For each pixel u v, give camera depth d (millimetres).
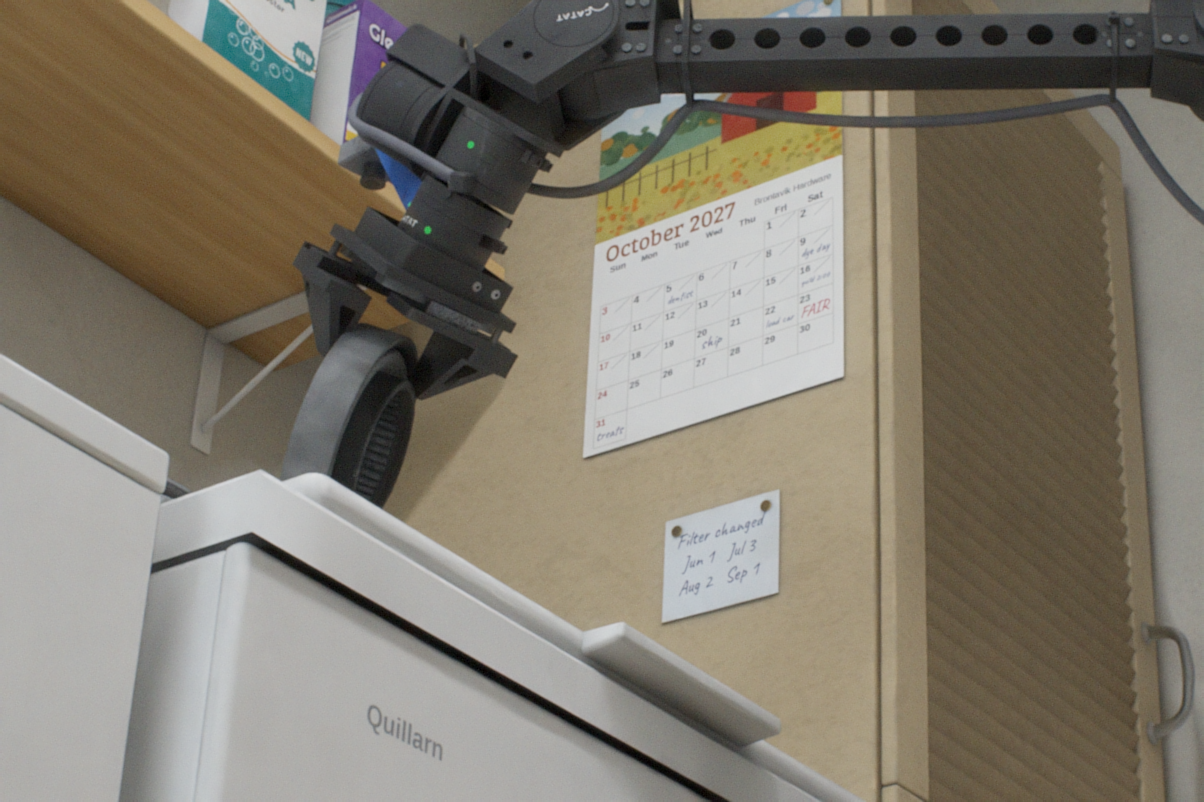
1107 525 2229
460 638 1208
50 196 2029
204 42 1910
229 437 2198
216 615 1093
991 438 2058
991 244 2175
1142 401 2431
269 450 2239
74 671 1024
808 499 1909
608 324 2128
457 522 2138
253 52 1955
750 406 1989
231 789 1050
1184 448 2376
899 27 1431
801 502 1912
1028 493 2095
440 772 1173
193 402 2170
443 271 1411
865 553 1852
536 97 1409
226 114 1920
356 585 1152
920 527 1889
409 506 2184
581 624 1996
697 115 2176
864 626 1823
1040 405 2170
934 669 1858
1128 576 2229
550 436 2114
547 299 2194
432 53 1446
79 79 1885
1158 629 2207
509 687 1330
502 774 1213
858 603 1835
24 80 1889
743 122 2137
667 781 1334
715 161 2136
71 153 1974
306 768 1094
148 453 1097
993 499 2025
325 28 2129
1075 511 2169
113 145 1962
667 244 2127
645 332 2096
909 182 2045
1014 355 2144
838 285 1985
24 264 2037
